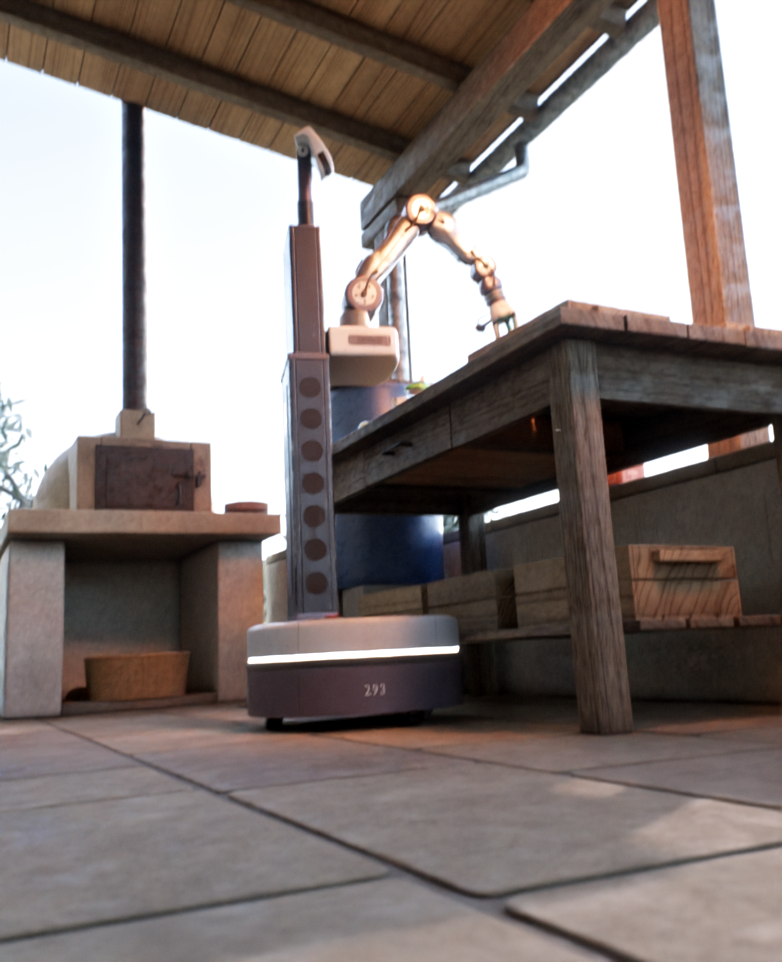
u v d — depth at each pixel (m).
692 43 2.632
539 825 0.838
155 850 0.818
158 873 0.726
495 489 2.832
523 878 0.649
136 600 4.390
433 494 3.241
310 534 2.175
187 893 0.657
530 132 4.130
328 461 2.219
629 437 2.515
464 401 2.137
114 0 3.683
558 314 1.714
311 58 3.909
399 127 4.309
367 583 3.291
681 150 2.645
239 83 4.056
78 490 3.649
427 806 0.969
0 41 3.973
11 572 3.525
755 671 2.232
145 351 4.107
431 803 0.986
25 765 1.652
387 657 1.998
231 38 3.834
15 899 0.669
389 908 0.590
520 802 0.966
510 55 3.477
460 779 1.158
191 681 4.192
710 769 1.148
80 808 1.095
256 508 3.800
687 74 2.637
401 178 4.298
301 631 2.022
